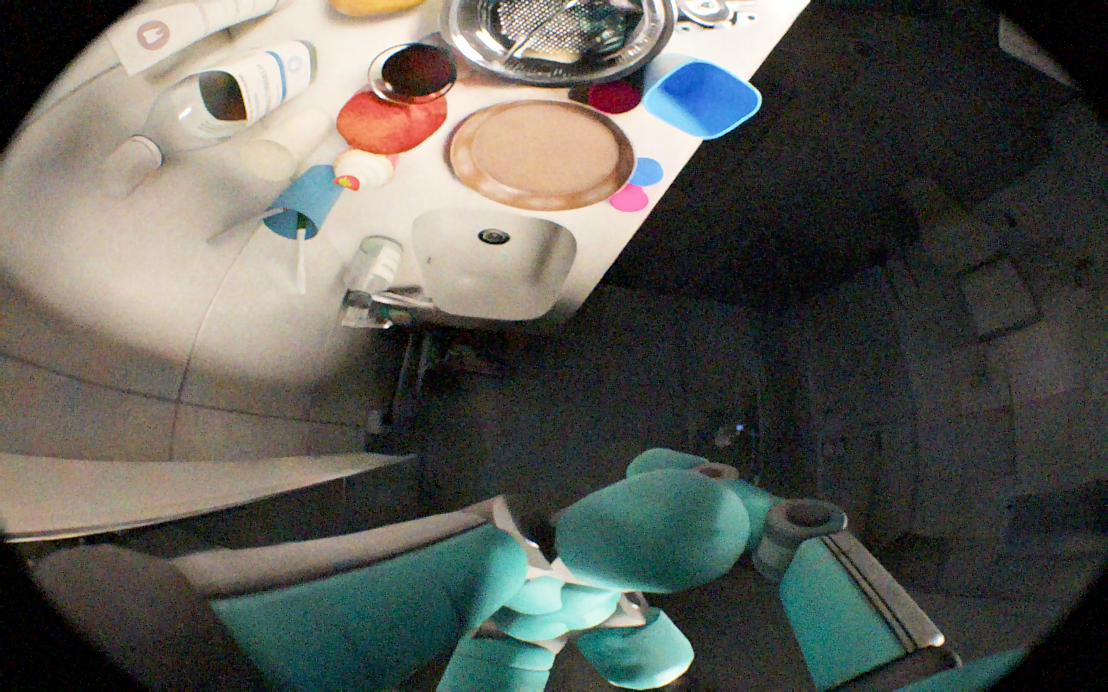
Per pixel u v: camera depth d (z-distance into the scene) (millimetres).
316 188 263
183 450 184
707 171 1062
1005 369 673
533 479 1601
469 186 316
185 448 188
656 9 90
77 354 72
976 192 643
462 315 786
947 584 461
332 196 287
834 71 440
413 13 101
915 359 1213
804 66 466
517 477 1590
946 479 838
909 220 1035
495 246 676
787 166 950
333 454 529
